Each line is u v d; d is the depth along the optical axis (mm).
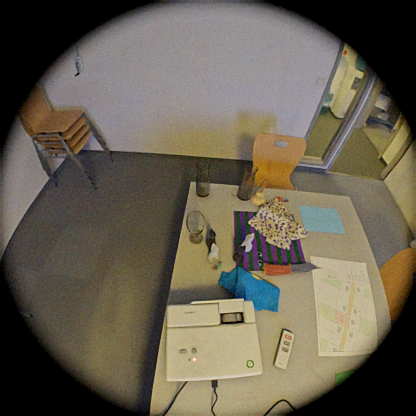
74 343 1169
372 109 3105
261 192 1006
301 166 2340
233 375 510
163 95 1790
